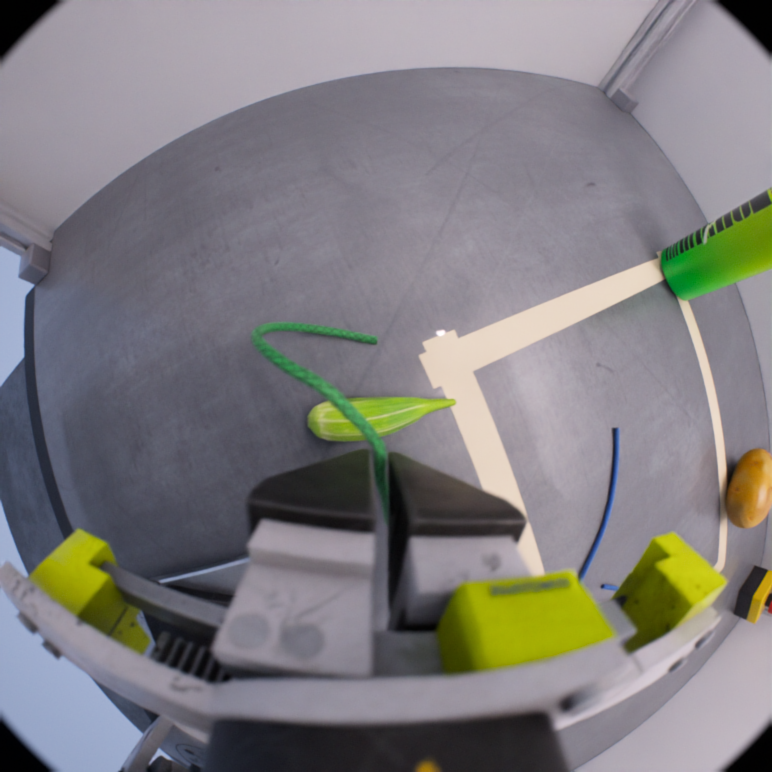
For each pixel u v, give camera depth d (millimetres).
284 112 176
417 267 170
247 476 155
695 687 137
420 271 170
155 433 152
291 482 62
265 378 160
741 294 202
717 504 177
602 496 167
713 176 164
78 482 143
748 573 178
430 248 172
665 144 203
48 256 149
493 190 180
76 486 142
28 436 914
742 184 129
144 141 149
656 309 184
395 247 171
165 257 161
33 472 900
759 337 191
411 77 189
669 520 171
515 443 166
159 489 149
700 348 186
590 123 202
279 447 157
